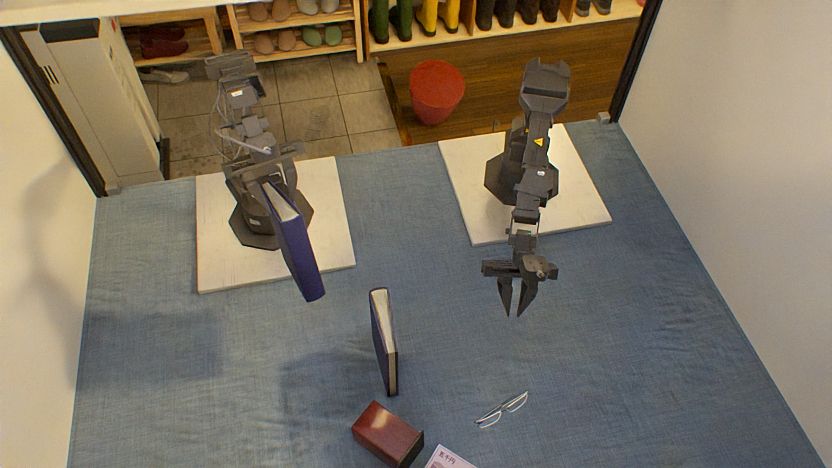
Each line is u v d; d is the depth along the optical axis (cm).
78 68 230.5
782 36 122.2
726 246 149.5
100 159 265.3
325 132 309.5
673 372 142.0
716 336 147.7
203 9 297.5
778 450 131.9
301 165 175.7
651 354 144.5
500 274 124.1
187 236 161.9
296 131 309.5
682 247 163.2
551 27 355.3
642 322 149.5
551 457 129.9
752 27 129.7
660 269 158.9
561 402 137.1
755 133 133.7
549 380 140.1
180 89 326.2
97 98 242.1
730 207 145.7
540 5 360.8
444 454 129.6
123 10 59.6
